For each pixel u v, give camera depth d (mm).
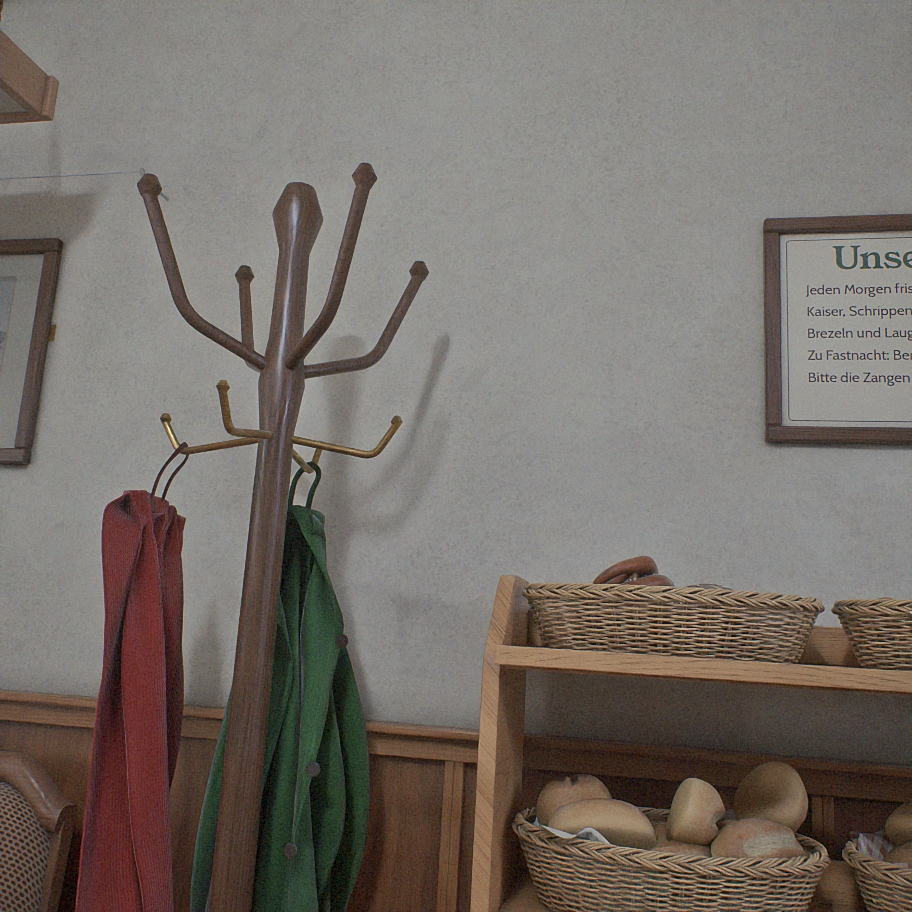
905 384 1236
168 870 1006
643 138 1392
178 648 1120
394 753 1257
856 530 1216
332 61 1534
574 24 1456
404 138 1476
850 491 1228
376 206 1461
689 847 948
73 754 1369
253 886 993
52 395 1511
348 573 1346
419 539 1335
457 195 1436
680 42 1412
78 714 1363
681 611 948
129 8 1644
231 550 1391
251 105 1549
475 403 1360
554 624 1033
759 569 1231
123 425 1473
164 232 1034
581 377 1335
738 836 934
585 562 1279
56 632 1422
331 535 1363
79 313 1533
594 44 1441
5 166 1628
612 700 1235
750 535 1242
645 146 1389
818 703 1182
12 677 1421
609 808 970
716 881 893
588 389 1329
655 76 1409
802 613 976
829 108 1342
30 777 1258
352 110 1506
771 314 1279
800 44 1372
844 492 1229
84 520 1452
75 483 1469
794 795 1011
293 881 1042
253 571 1038
